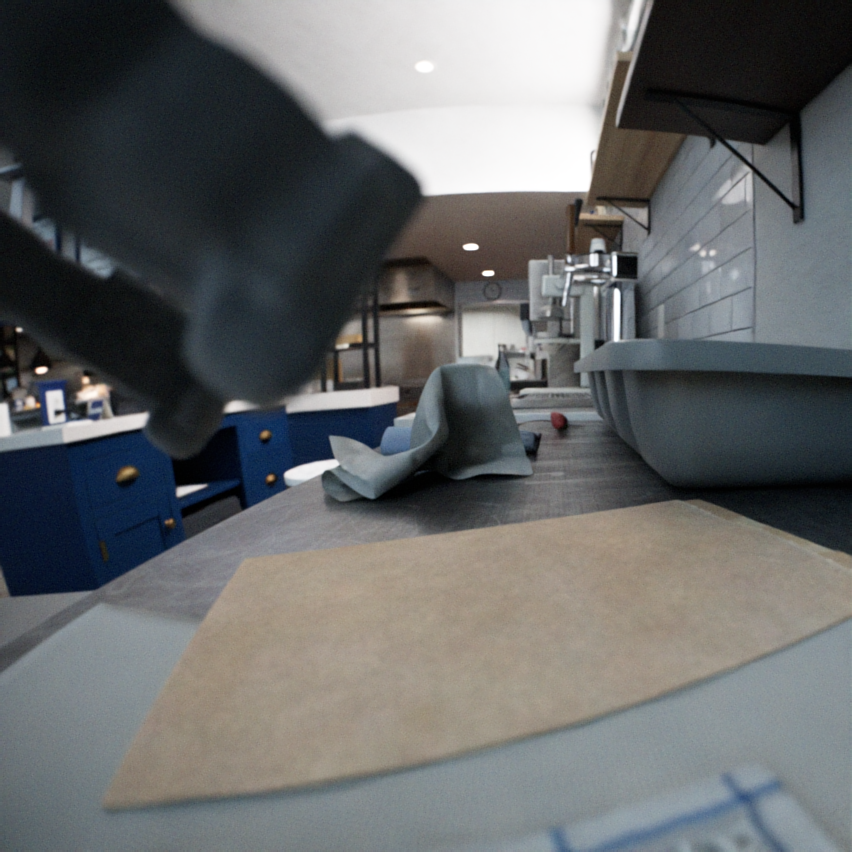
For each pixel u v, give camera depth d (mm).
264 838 60
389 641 124
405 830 68
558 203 3390
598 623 136
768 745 92
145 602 135
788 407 277
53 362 5115
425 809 74
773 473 298
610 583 160
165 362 77
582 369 495
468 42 2093
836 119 499
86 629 108
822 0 332
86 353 61
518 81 2586
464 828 71
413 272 5065
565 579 163
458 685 108
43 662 85
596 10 1897
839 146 507
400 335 6351
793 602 151
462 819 73
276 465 1908
